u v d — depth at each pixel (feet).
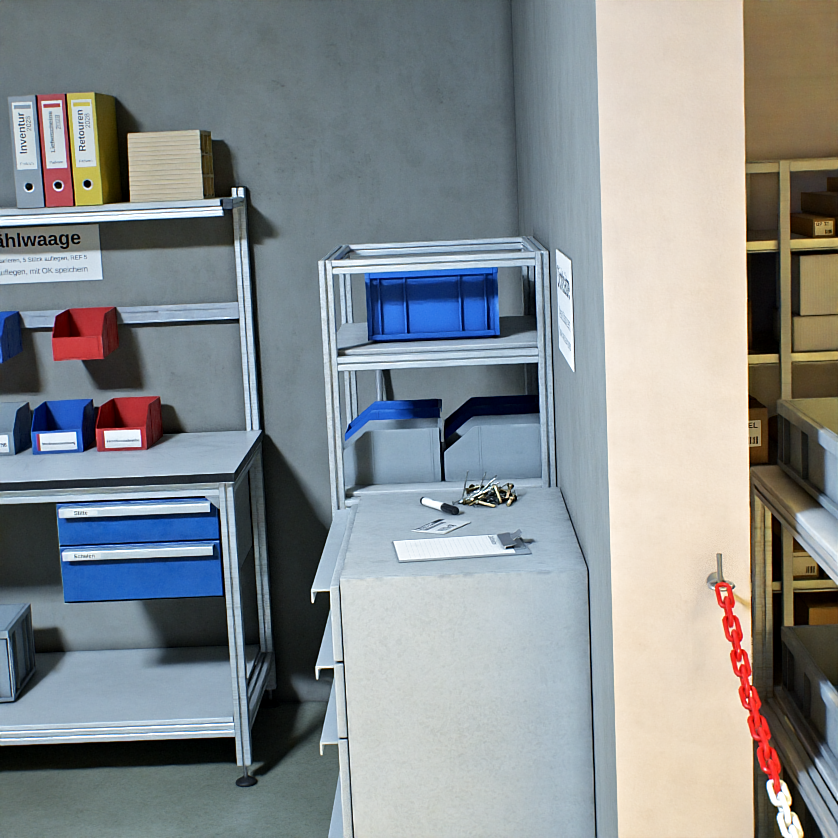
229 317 16.244
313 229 16.233
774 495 8.359
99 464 14.908
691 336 7.525
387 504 11.056
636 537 7.686
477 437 12.008
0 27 15.963
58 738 14.759
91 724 14.748
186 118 16.076
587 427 8.791
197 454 15.190
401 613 9.164
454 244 13.490
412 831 9.375
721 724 7.829
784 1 15.794
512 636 9.175
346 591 9.149
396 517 10.643
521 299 16.311
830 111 15.957
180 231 16.259
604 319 7.520
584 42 7.977
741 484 7.635
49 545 16.811
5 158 16.170
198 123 16.082
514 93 15.948
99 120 15.278
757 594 9.043
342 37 15.922
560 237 10.275
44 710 15.142
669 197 7.423
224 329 16.412
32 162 15.220
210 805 14.386
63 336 15.967
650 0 7.282
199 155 15.392
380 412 12.987
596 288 7.893
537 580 9.119
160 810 14.326
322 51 15.947
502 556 9.484
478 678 9.218
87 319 16.258
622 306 7.508
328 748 15.649
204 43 15.954
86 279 16.340
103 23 15.940
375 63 15.957
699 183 7.411
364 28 15.904
